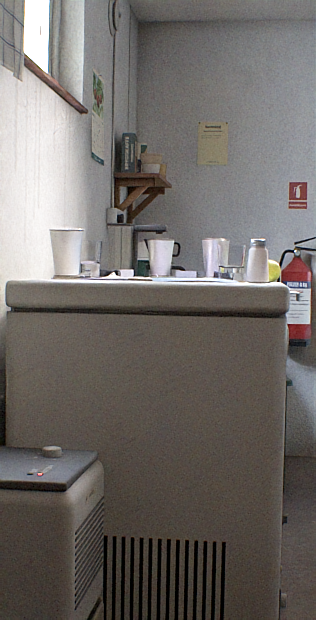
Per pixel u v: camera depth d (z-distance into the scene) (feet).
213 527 6.446
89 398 6.515
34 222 8.569
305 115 14.426
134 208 14.762
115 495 6.523
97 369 6.499
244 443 6.394
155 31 14.657
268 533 6.402
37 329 6.540
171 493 6.473
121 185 12.818
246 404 6.381
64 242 7.392
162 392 6.449
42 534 4.954
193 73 14.612
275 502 6.399
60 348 6.525
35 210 8.593
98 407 6.510
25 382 6.567
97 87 11.414
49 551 4.953
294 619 7.578
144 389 6.464
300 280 14.021
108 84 12.177
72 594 5.013
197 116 14.634
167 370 6.438
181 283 6.436
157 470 6.478
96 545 5.675
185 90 14.640
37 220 8.677
